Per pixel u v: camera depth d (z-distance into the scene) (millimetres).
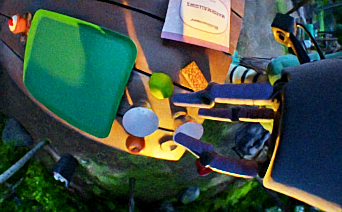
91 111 291
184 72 282
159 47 281
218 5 216
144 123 267
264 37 1106
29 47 224
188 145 93
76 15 244
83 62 267
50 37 241
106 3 249
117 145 320
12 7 166
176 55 288
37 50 239
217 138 1278
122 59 276
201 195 1595
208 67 301
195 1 212
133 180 1247
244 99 53
